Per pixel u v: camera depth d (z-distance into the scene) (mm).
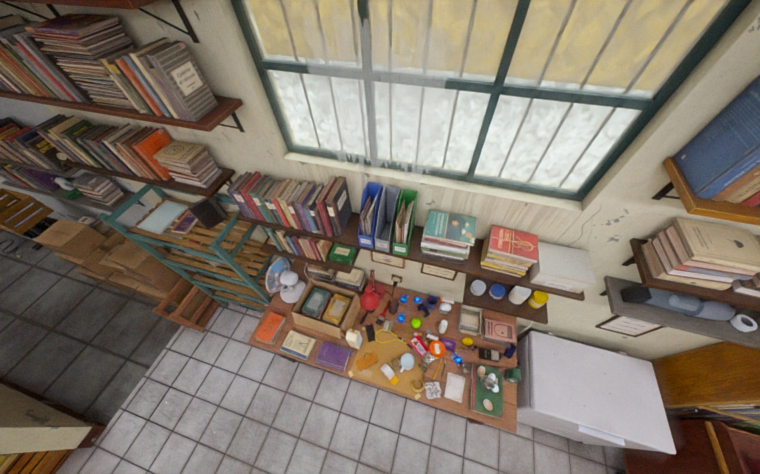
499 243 1189
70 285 3233
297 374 2584
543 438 2244
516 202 1161
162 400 2481
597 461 2148
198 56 1040
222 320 2924
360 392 2480
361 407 2409
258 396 2481
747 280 935
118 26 979
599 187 1022
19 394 2391
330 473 2145
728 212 694
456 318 2042
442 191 1234
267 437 2295
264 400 2461
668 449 1511
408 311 2084
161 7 929
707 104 714
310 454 2220
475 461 2167
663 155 844
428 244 1264
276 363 2648
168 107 1011
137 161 1429
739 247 881
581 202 1130
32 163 1846
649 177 912
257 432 2318
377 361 1872
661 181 911
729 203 712
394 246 1320
